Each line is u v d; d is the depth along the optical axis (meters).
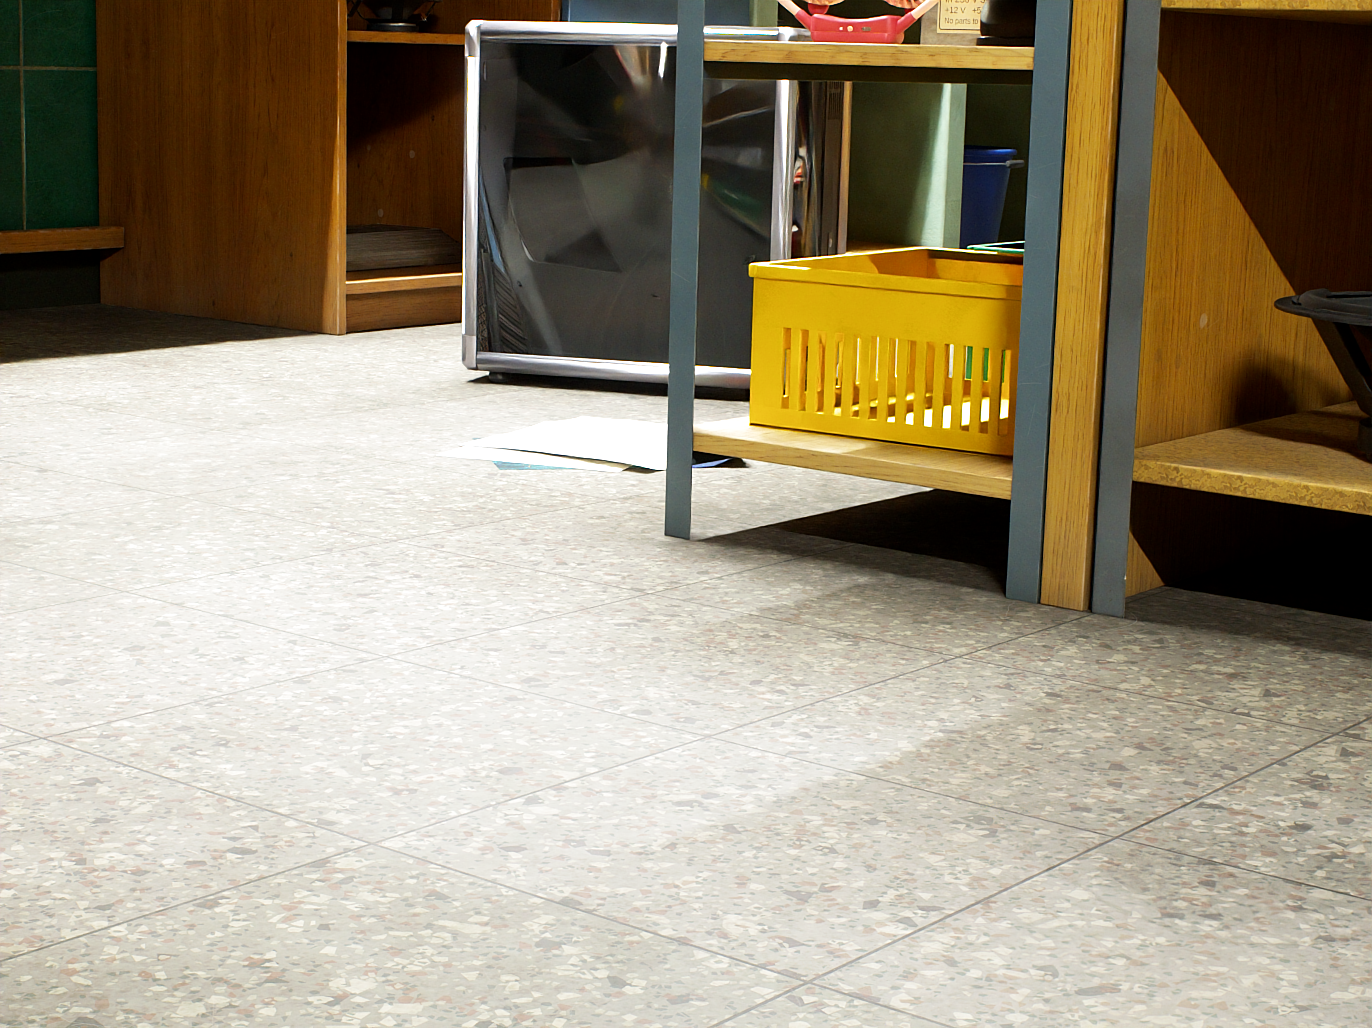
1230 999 1.146
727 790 1.454
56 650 1.743
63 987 1.121
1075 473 1.946
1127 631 1.895
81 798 1.403
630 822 1.388
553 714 1.611
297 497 2.364
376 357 3.459
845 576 2.070
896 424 2.146
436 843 1.341
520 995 1.128
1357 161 2.257
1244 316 2.116
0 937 1.181
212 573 2.012
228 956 1.165
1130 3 1.864
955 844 1.364
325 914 1.226
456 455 2.632
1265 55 2.078
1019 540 1.986
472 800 1.421
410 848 1.332
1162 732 1.608
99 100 4.000
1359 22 2.105
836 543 2.211
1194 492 2.087
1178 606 1.989
